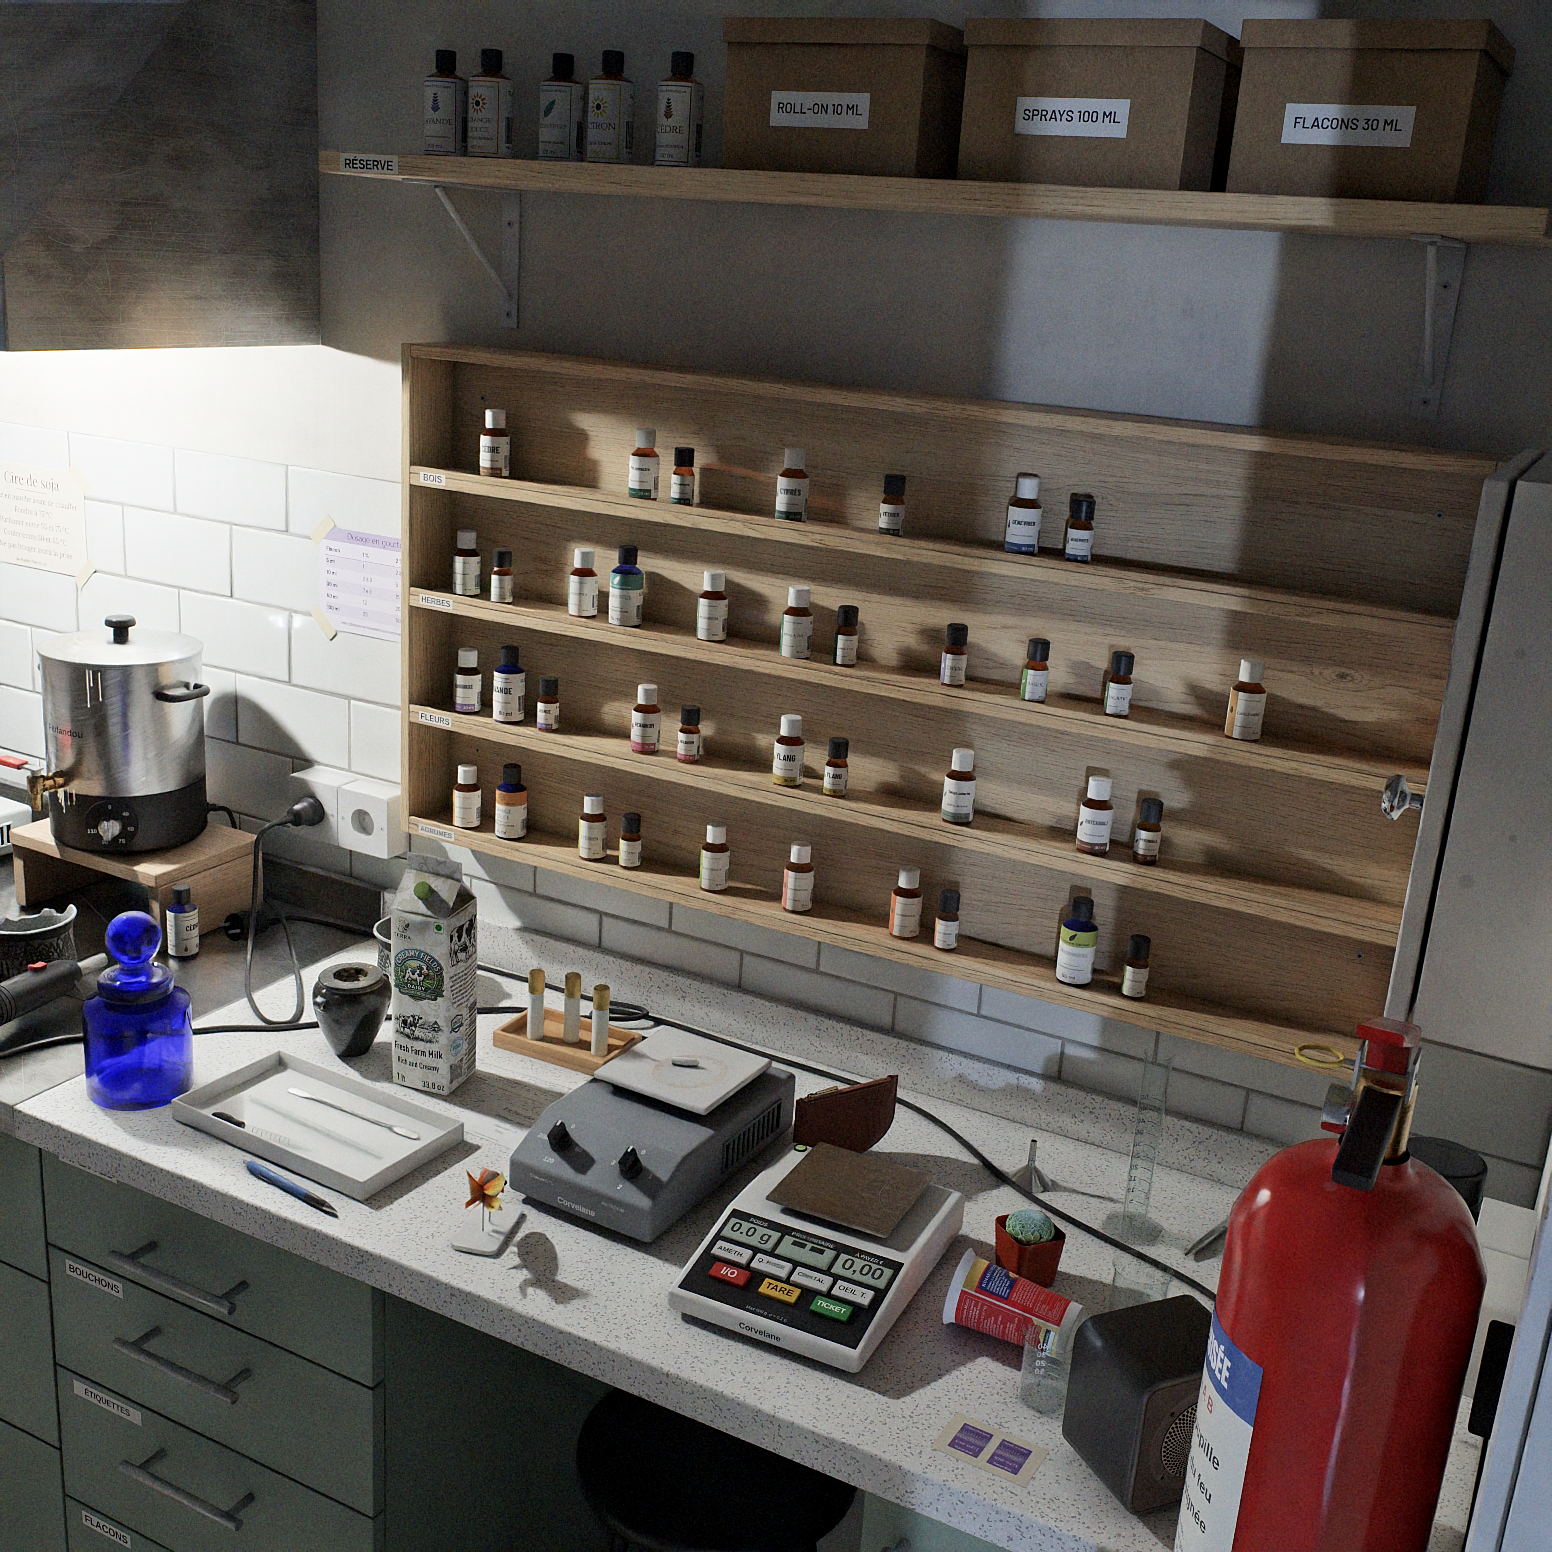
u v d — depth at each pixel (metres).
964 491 1.752
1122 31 1.398
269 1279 1.692
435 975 1.812
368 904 2.275
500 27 1.894
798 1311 1.475
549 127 1.758
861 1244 1.544
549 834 2.104
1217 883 1.669
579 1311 1.502
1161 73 1.395
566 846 2.067
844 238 1.761
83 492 2.367
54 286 1.756
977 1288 1.484
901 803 1.847
